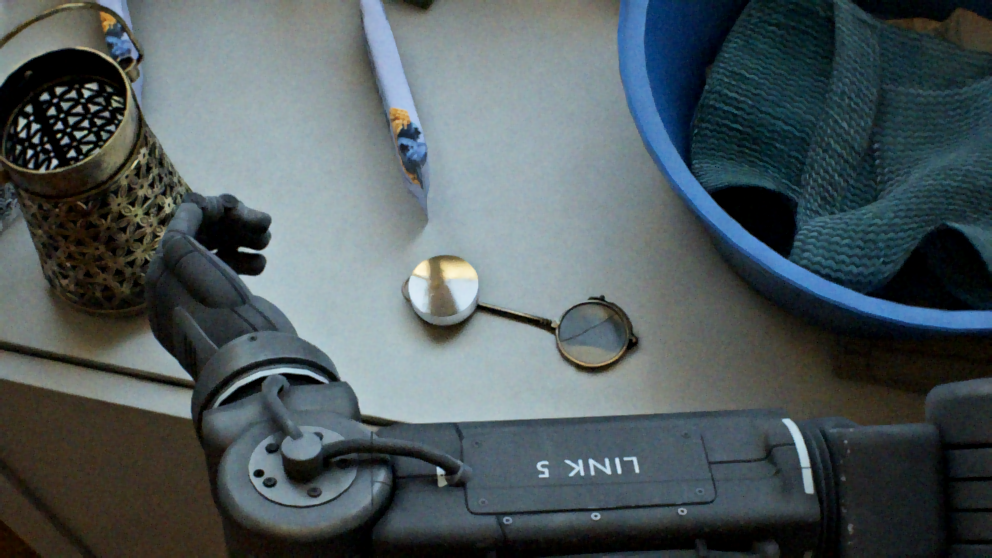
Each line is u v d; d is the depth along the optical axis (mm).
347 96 857
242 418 534
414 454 509
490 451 524
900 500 503
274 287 797
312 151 839
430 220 815
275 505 491
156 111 856
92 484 982
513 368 771
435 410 761
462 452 524
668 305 786
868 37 803
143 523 1052
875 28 809
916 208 725
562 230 810
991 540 489
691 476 516
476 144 839
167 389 777
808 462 514
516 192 822
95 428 826
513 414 758
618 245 805
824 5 800
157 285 611
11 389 796
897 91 801
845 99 776
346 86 861
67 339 785
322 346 780
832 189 770
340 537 487
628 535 498
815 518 503
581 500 505
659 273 796
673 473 517
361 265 803
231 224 663
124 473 934
